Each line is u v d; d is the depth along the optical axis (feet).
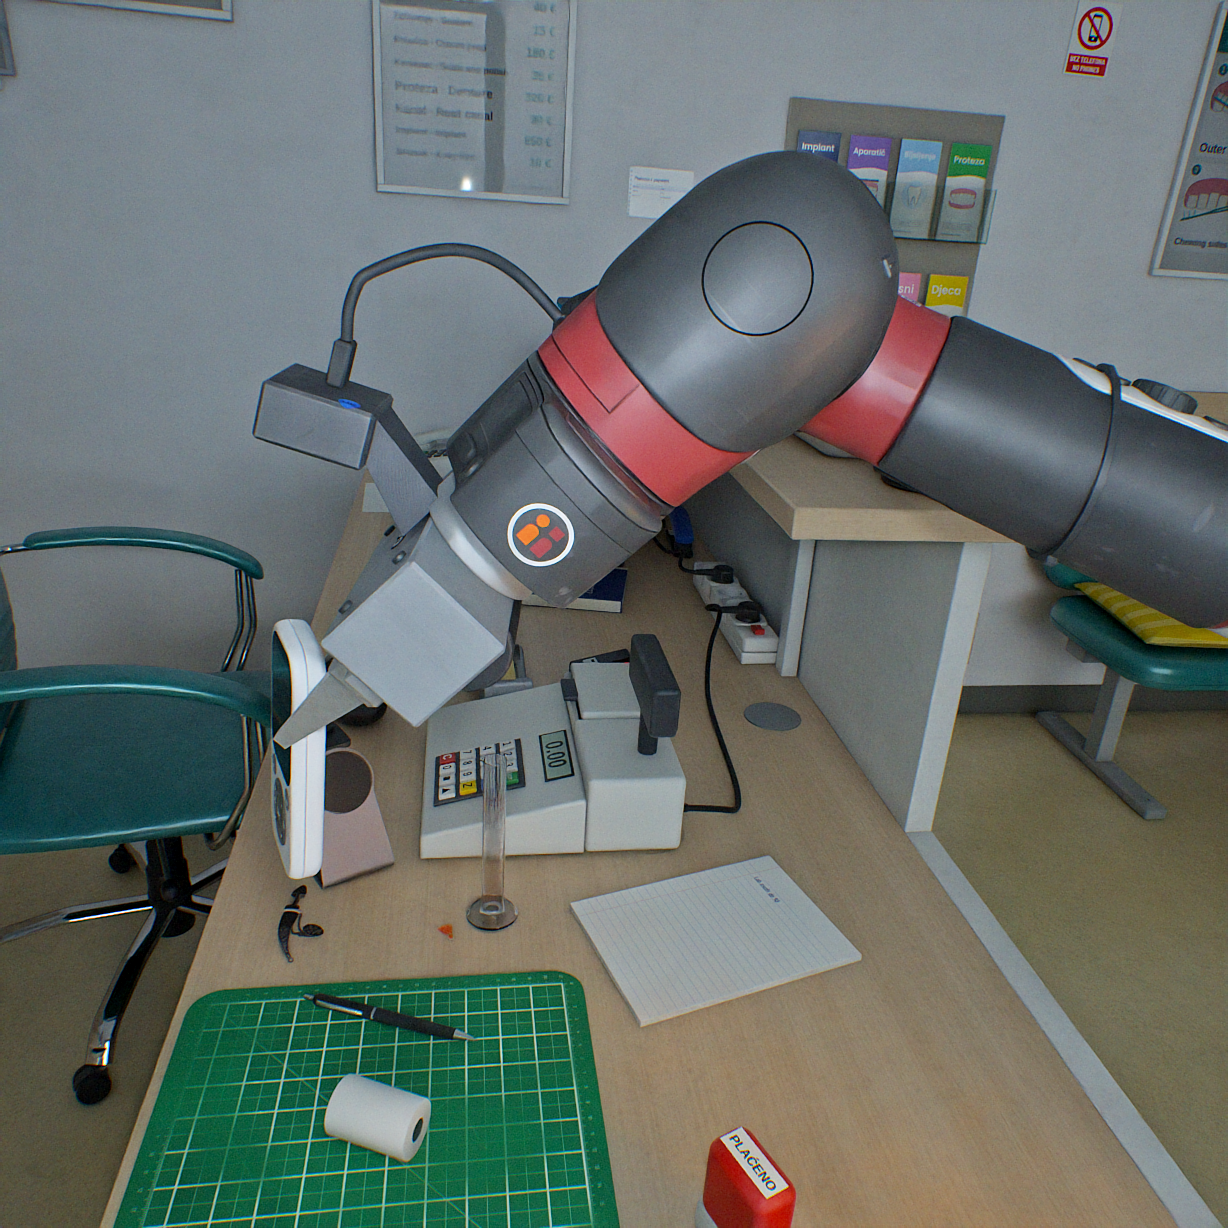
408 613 1.160
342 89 6.902
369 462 1.259
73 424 7.480
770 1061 2.438
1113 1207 2.136
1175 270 8.244
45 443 7.503
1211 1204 4.929
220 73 6.759
